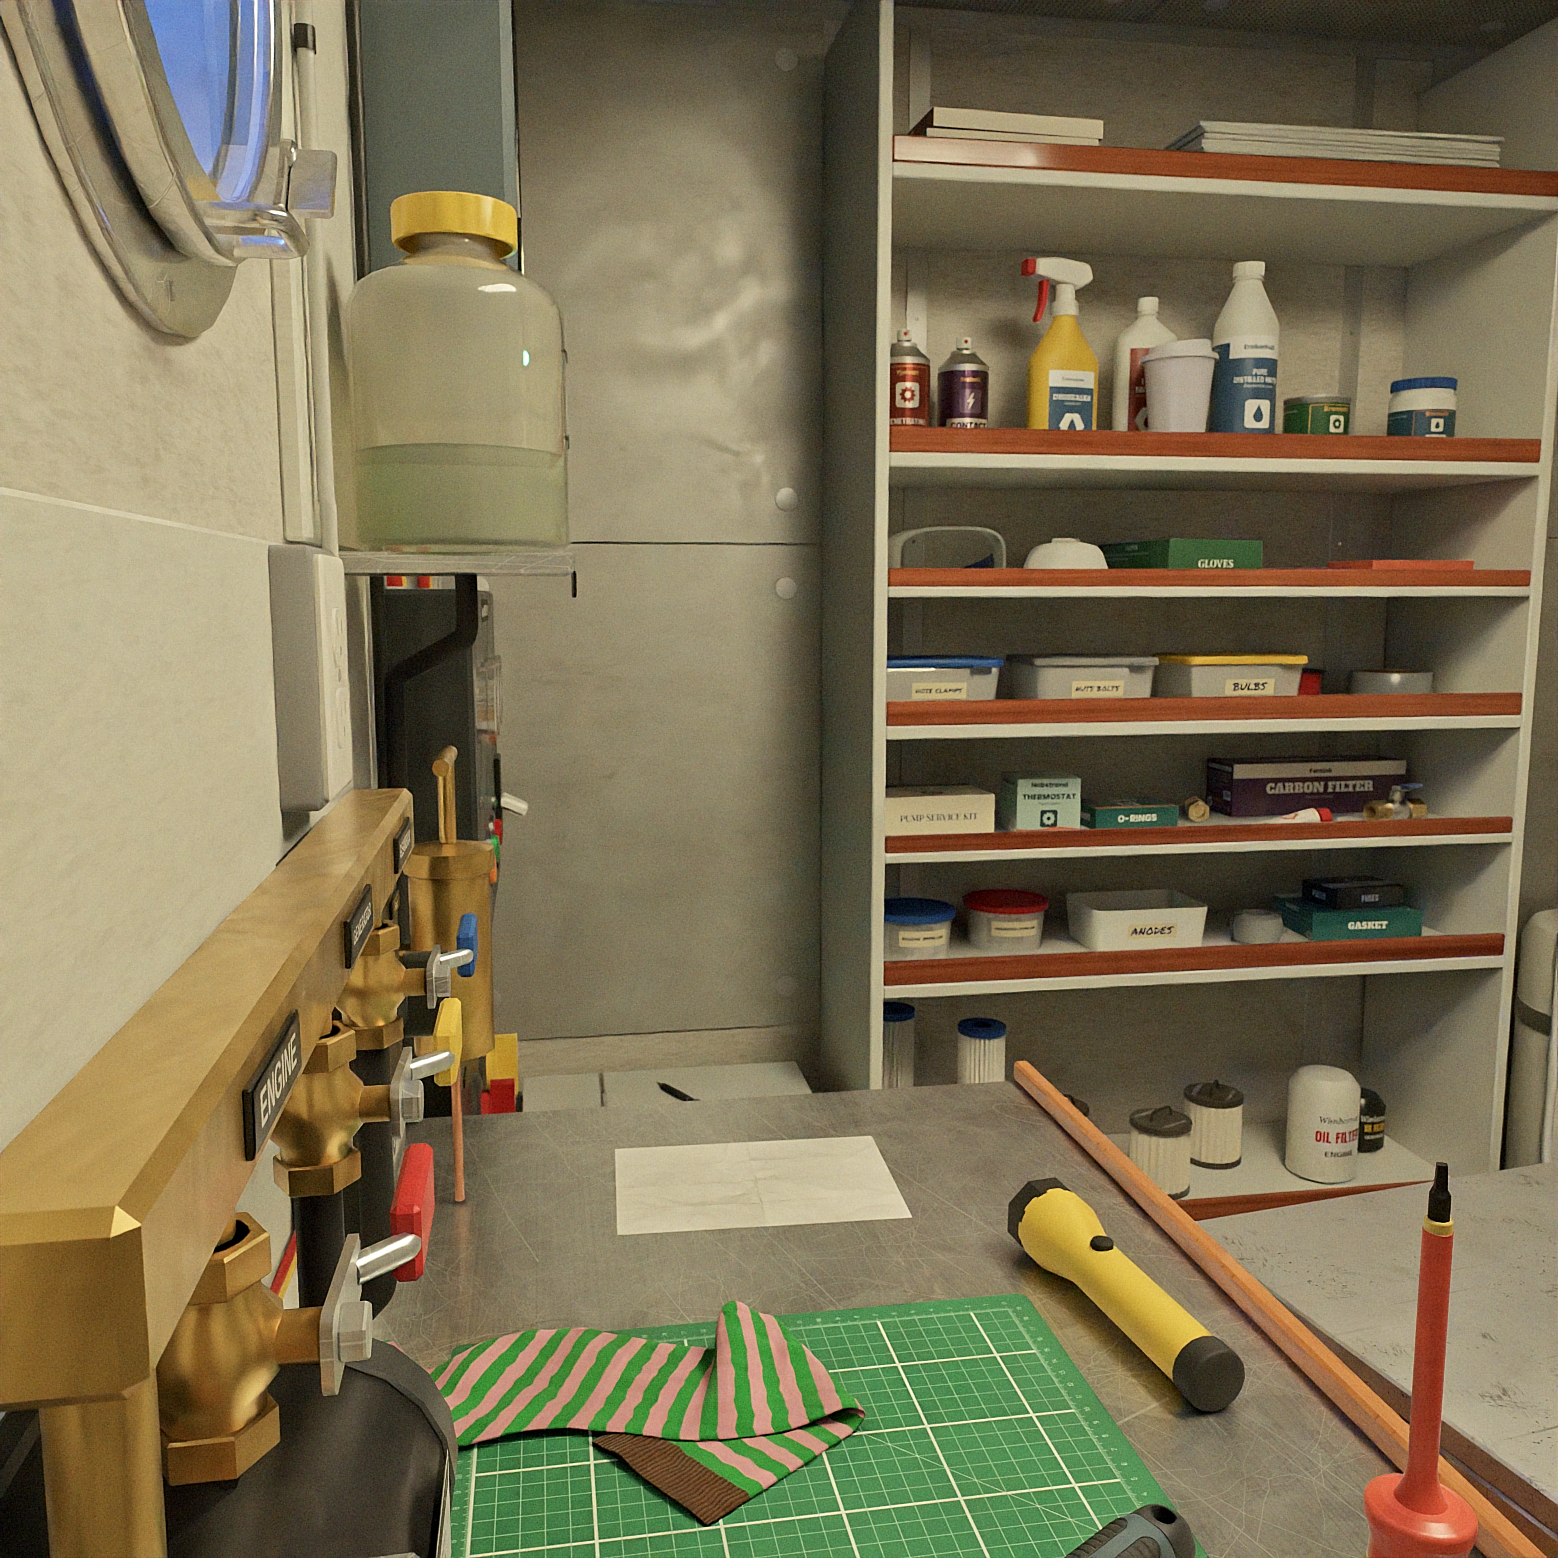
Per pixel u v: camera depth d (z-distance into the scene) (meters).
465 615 0.835
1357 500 2.003
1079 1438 0.604
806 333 1.829
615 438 1.805
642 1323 0.705
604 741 1.855
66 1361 0.181
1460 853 1.884
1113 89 1.862
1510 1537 0.525
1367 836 1.744
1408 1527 0.405
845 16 1.787
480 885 0.806
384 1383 0.356
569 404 1.789
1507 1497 0.614
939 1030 2.000
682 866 1.897
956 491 1.898
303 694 0.617
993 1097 1.022
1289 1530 0.550
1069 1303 0.725
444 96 0.944
